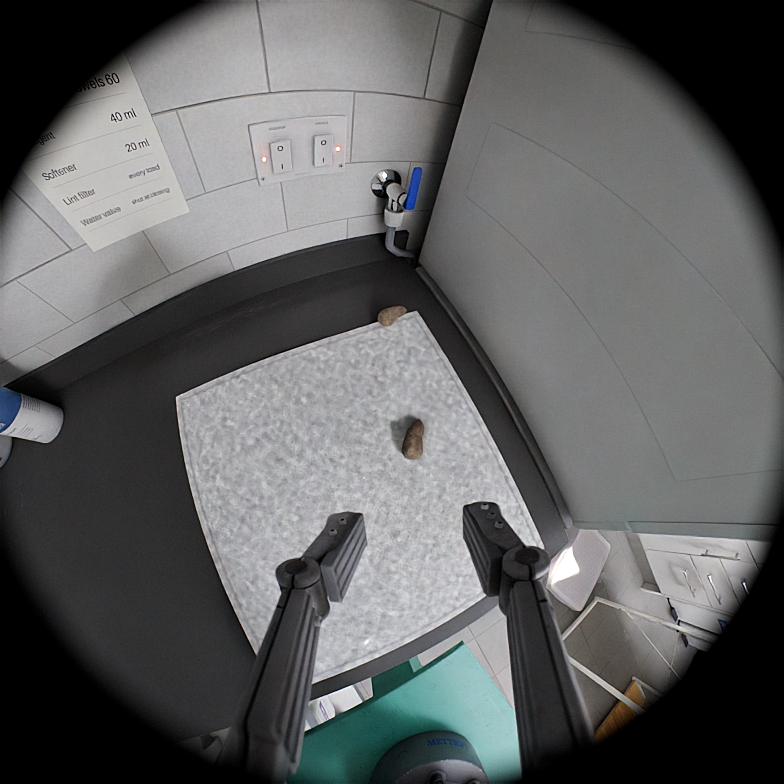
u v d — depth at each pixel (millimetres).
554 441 294
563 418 270
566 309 220
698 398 113
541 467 332
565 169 147
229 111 148
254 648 177
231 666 163
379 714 177
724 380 93
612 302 167
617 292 158
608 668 687
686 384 120
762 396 72
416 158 293
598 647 752
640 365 157
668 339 127
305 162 236
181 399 297
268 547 240
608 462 213
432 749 142
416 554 258
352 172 284
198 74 108
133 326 284
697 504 118
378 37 131
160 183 170
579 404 241
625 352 169
